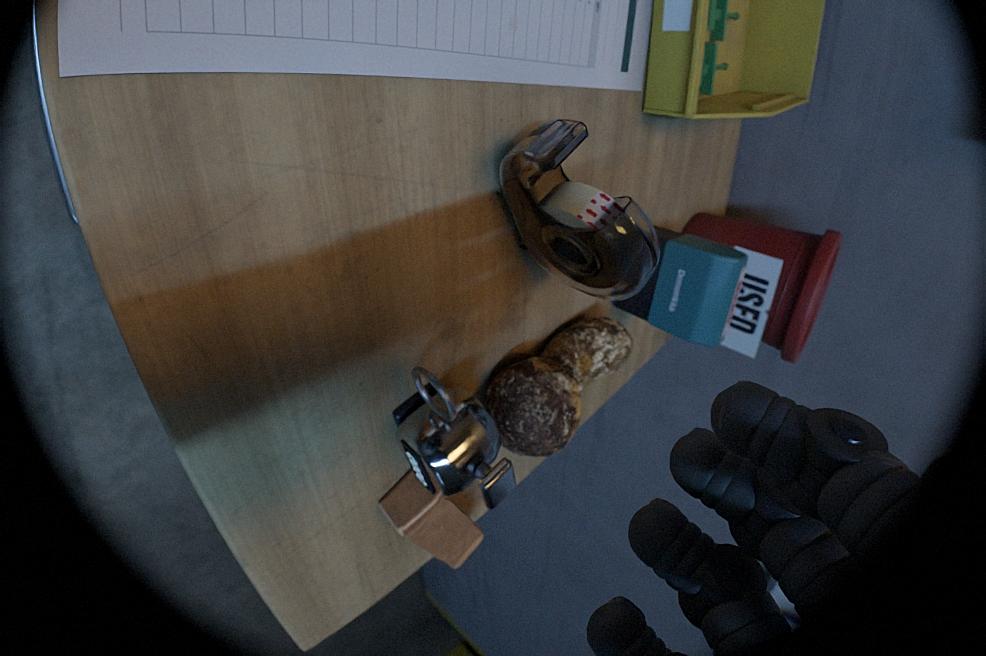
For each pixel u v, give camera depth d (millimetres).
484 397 268
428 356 223
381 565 243
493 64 199
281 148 144
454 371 241
